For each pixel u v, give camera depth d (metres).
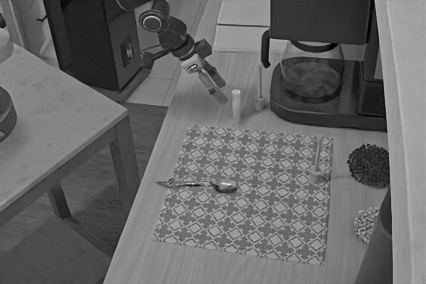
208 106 1.105
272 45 1.240
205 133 1.043
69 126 1.091
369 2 0.838
